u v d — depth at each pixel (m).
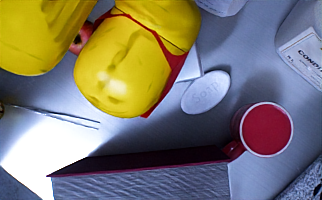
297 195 0.545
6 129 0.602
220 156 0.423
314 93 0.572
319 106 0.571
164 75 0.273
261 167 0.573
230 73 0.582
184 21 0.264
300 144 0.570
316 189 0.545
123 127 0.589
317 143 0.568
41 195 0.593
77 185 0.414
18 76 0.605
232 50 0.584
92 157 0.572
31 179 0.596
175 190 0.403
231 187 0.574
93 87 0.265
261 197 0.571
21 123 0.601
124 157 0.527
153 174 0.405
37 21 0.216
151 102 0.281
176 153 0.510
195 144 0.581
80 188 0.410
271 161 0.572
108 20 0.273
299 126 0.571
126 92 0.261
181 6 0.259
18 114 0.602
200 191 0.401
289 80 0.576
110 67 0.258
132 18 0.260
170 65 0.269
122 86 0.259
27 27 0.216
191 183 0.404
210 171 0.406
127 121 0.589
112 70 0.258
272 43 0.580
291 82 0.575
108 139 0.590
